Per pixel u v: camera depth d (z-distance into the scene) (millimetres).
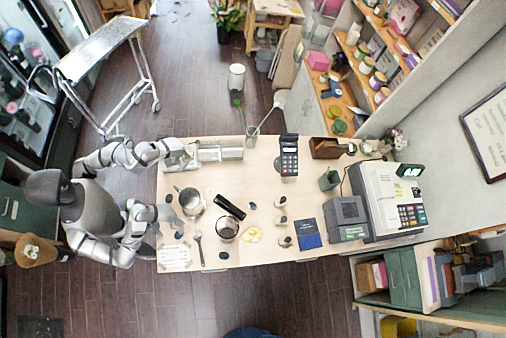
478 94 608
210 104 2120
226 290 1653
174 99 2064
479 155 646
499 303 770
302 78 1568
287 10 1622
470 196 721
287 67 2057
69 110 1528
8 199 889
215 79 2238
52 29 1093
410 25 797
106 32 1106
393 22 866
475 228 702
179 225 726
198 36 2441
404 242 1148
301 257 902
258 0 1605
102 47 1058
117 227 829
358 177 974
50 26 1064
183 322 1515
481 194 668
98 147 1763
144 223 616
